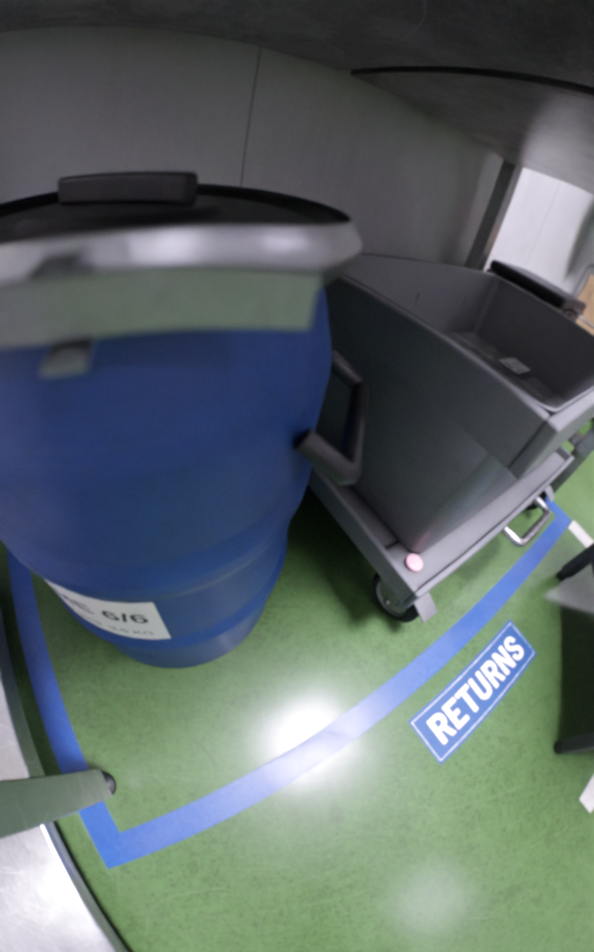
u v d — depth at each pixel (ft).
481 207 2.334
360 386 0.913
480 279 2.151
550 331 2.023
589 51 0.257
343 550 2.085
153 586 0.696
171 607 0.852
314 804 1.149
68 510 0.489
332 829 1.074
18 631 1.394
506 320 2.277
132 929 0.613
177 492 0.535
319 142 1.440
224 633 1.168
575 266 3.888
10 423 0.387
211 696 1.423
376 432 1.410
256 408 0.537
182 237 0.295
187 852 0.924
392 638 1.749
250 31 0.629
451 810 1.141
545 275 3.734
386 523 1.580
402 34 0.513
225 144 1.255
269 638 1.662
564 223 3.069
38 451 0.413
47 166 0.931
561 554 2.327
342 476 0.688
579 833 0.962
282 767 1.249
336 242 0.437
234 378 0.486
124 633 0.990
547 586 2.105
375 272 1.654
